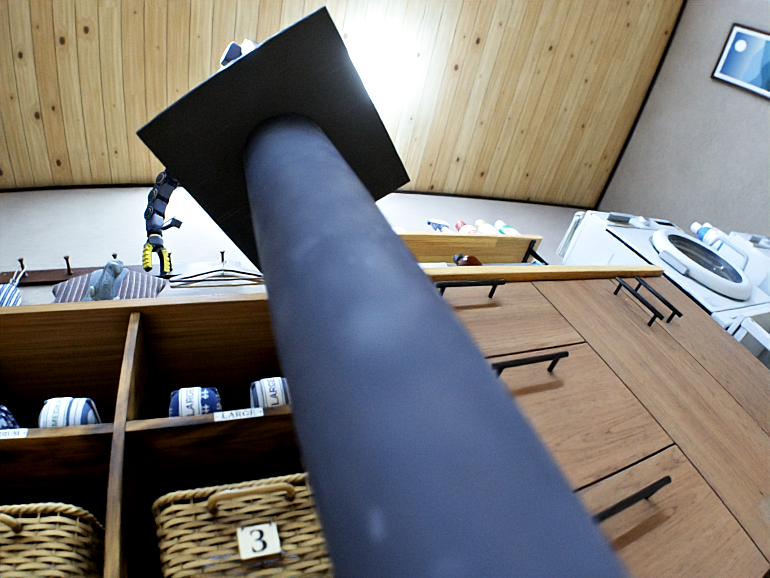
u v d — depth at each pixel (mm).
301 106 597
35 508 403
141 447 556
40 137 1615
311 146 480
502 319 797
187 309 750
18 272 1237
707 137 2291
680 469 565
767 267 1359
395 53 1916
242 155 614
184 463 615
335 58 566
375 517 173
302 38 532
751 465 594
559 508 166
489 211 2621
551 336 786
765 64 1825
